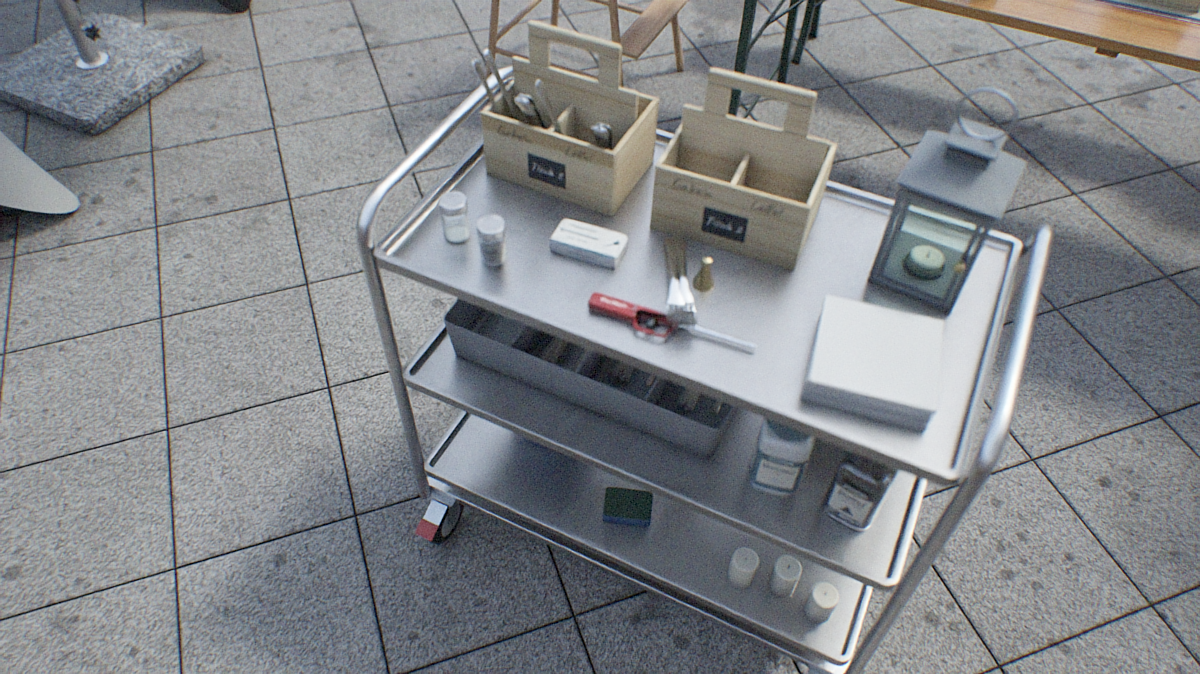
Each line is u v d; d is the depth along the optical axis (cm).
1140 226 275.4
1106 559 199.7
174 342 239.1
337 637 185.7
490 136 144.1
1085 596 193.8
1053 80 329.3
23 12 352.9
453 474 181.0
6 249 262.5
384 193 134.1
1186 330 246.5
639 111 147.3
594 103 141.6
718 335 125.4
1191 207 281.7
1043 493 211.0
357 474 212.2
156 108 310.6
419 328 243.5
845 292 133.1
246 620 187.9
